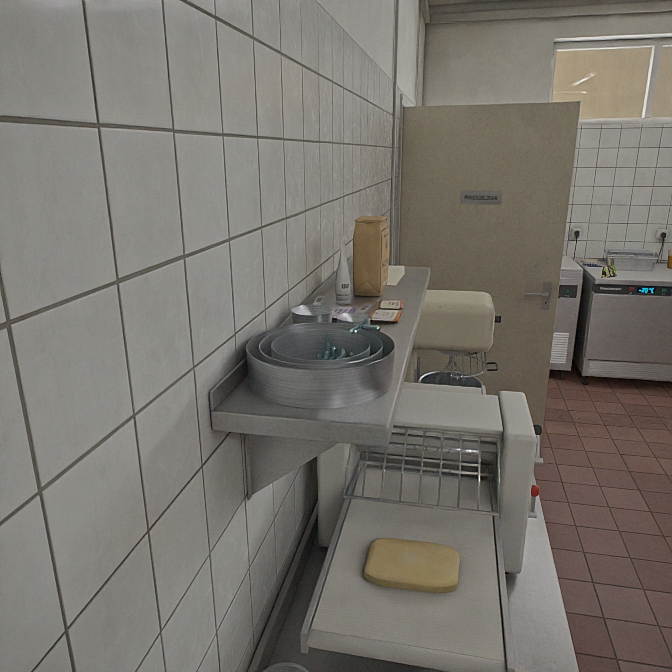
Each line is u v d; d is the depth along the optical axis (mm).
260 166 973
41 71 457
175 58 667
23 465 463
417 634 957
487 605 1017
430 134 3115
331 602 1026
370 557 1108
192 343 756
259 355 903
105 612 591
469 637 950
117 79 558
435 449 1410
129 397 612
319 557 1436
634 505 2982
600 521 2855
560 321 4448
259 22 929
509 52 4546
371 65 2058
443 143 3109
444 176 3157
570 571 2516
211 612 873
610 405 4157
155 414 669
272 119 1020
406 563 1088
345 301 1389
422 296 1472
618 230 4762
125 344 601
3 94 421
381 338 980
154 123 630
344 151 1670
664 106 6898
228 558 932
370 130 2122
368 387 841
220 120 801
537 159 2994
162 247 663
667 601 2345
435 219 3240
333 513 1408
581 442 3635
